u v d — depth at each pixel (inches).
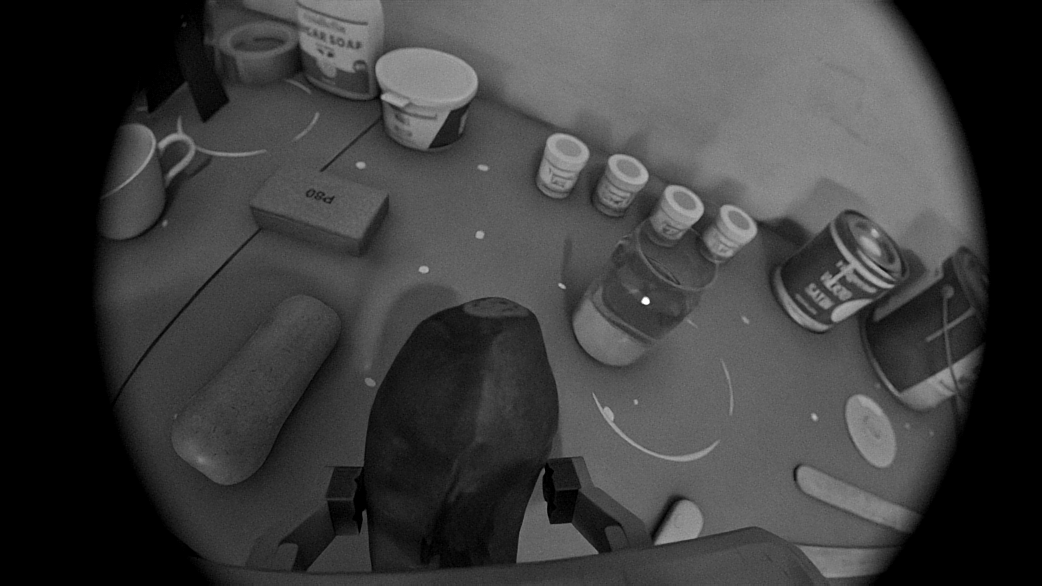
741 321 17.02
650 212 18.47
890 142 16.99
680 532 10.71
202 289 11.30
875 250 15.77
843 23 14.26
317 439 9.98
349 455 10.00
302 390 9.68
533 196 17.82
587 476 5.45
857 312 20.15
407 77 15.75
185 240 11.88
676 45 17.31
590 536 5.16
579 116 21.39
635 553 4.01
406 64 16.31
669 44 17.37
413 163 16.87
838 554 11.72
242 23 19.83
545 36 18.74
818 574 3.61
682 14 16.26
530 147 19.87
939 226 18.87
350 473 5.04
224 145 14.55
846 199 19.94
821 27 14.73
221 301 11.19
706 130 19.84
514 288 14.60
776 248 21.12
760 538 4.18
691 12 16.09
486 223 16.07
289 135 15.82
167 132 14.08
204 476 8.59
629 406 13.16
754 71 17.03
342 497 4.66
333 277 12.79
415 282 13.57
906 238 20.20
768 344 16.70
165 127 14.19
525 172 18.63
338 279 12.80
